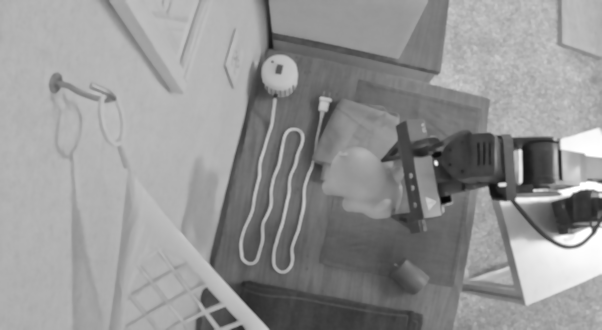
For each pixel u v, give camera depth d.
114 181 0.433
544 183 0.575
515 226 1.184
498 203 1.204
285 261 1.015
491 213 1.839
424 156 0.578
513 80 1.951
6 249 0.267
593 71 1.971
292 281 1.007
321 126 1.073
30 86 0.265
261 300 0.924
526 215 0.584
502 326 1.751
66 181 0.338
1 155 0.248
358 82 1.093
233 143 1.027
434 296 1.003
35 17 0.251
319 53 1.176
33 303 0.309
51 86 0.286
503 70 1.959
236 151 1.088
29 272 0.300
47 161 0.304
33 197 0.293
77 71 0.320
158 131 0.530
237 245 1.020
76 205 0.362
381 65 1.163
